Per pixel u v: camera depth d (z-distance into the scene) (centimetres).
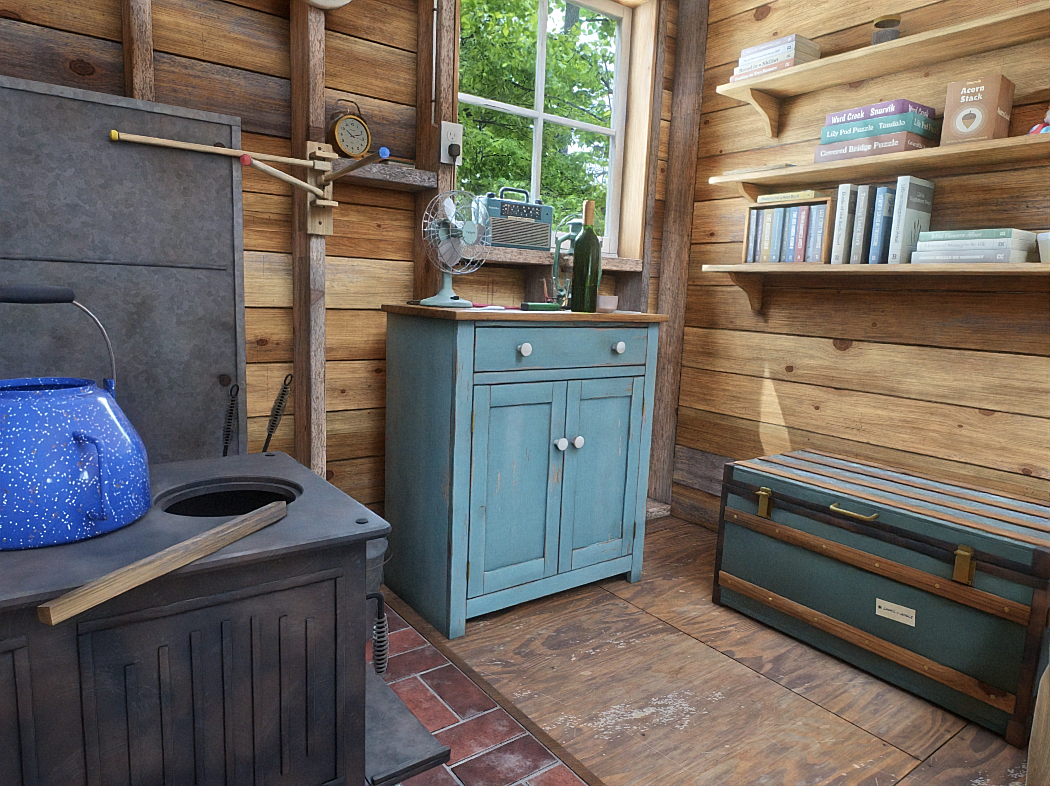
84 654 68.4
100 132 147.9
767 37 237.6
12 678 65.4
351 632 86.5
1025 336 181.6
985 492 179.3
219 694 77.6
